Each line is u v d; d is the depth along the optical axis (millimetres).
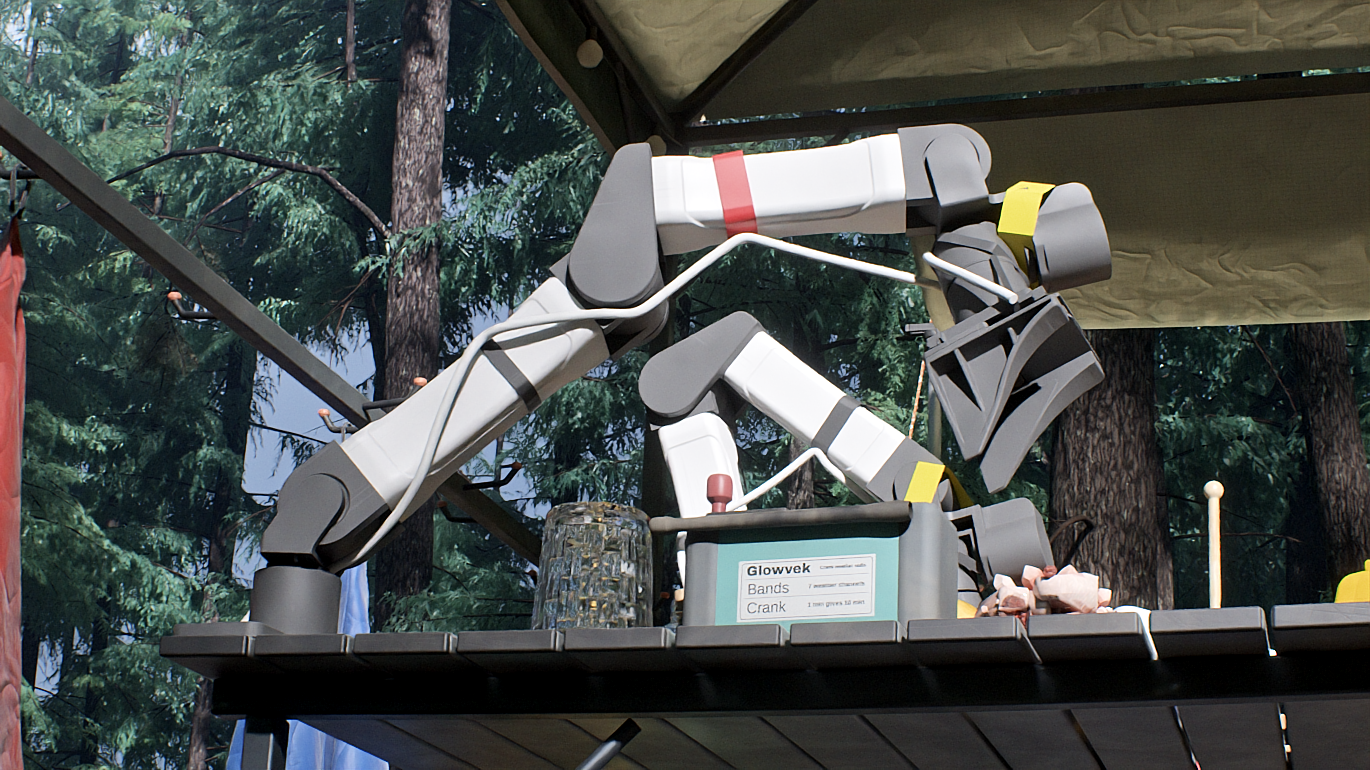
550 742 1632
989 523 1879
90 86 44358
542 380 1559
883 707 1339
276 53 35405
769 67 3653
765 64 3651
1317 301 3736
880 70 3613
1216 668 1287
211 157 26387
